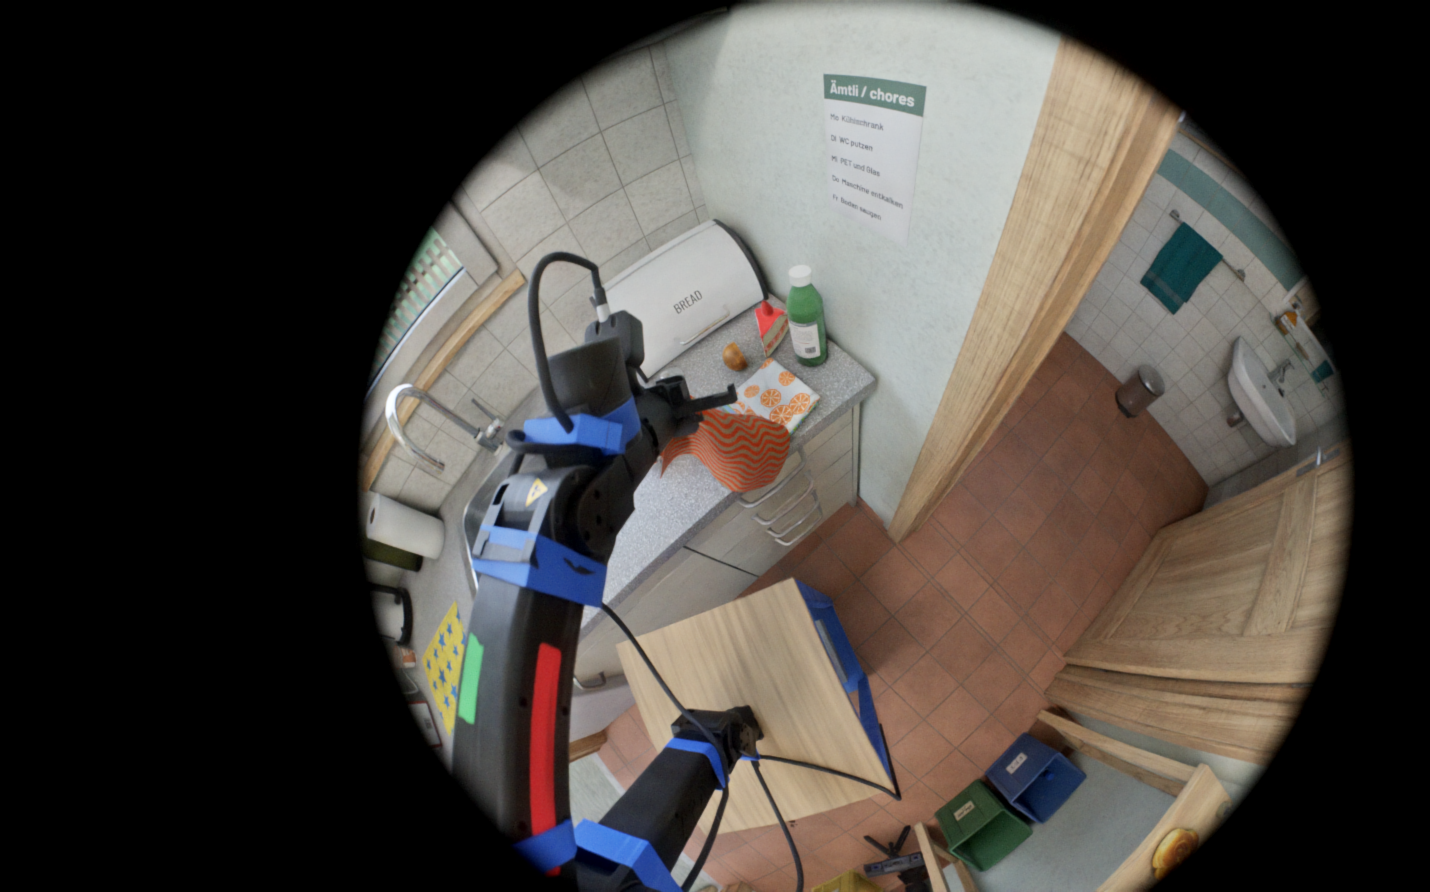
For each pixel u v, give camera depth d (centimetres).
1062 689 111.9
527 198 31.8
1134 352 154.7
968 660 127.8
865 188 33.5
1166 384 147.7
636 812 15.2
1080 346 183.7
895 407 69.5
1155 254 105.6
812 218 44.9
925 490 82.8
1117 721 74.0
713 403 30.0
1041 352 42.0
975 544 143.7
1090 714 89.8
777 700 43.4
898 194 31.2
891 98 20.6
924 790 108.6
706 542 71.6
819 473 90.7
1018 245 25.3
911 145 24.6
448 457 50.0
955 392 49.3
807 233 48.7
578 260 16.4
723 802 23.1
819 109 26.3
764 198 48.5
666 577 68.8
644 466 22.8
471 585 47.0
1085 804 74.2
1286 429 78.2
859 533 145.0
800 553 142.0
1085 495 151.3
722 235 58.5
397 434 23.9
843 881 85.9
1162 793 52.1
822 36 16.2
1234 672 42.7
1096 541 143.7
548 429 15.7
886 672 126.6
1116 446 160.7
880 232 38.1
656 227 60.5
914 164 26.5
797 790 38.5
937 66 15.0
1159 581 109.4
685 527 53.6
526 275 43.9
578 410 15.9
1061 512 148.4
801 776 39.4
